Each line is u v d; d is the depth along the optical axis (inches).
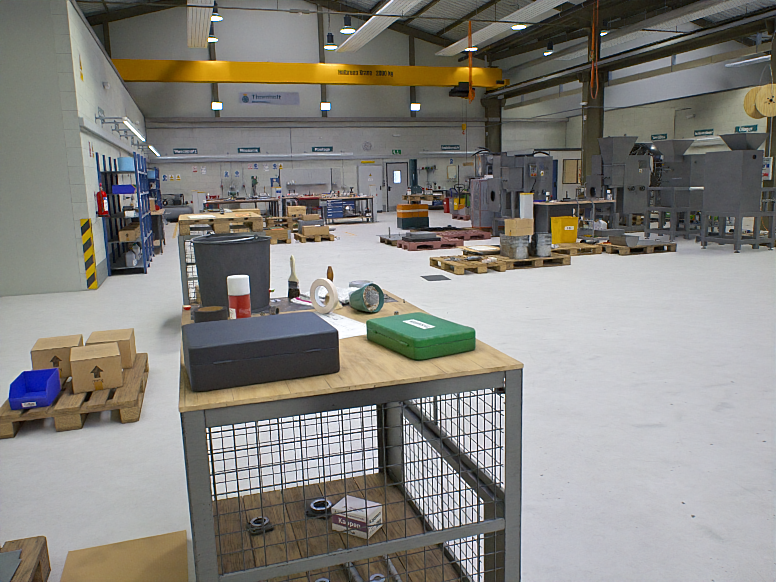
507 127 1142.23
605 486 118.14
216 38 899.83
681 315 255.59
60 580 93.60
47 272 350.77
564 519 107.26
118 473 128.95
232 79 927.55
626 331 232.55
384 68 993.67
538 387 174.31
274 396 56.79
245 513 103.45
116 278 401.79
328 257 479.22
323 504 102.91
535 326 244.21
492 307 281.54
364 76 986.03
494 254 424.59
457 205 971.92
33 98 335.68
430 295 314.16
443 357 67.25
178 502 116.59
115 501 117.47
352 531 94.60
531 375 184.89
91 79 406.27
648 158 615.17
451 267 408.57
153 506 115.33
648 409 155.75
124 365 182.33
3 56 328.46
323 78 967.38
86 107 375.47
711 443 135.21
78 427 152.79
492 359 66.01
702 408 155.27
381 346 72.35
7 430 148.00
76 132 344.51
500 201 573.17
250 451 138.03
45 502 117.63
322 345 61.72
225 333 62.02
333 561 61.12
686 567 93.06
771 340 214.58
